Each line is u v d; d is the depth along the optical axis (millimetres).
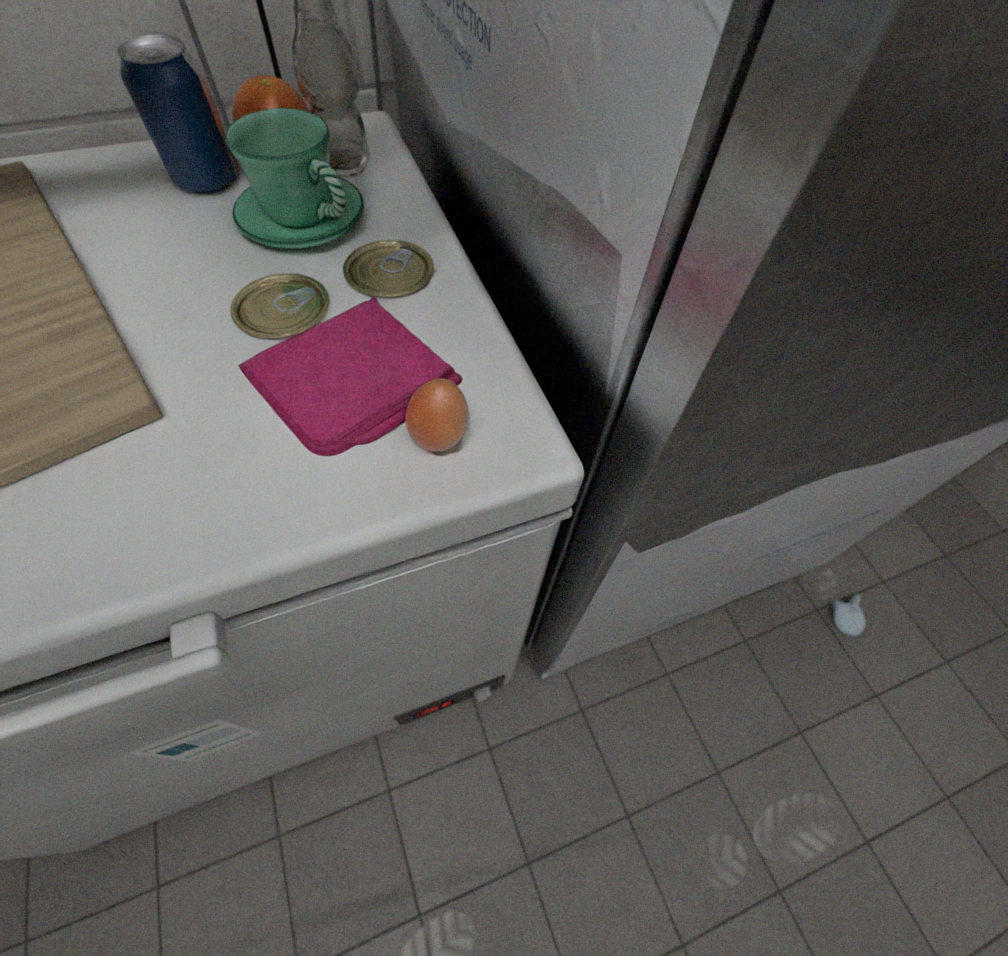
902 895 957
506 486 382
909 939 924
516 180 440
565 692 1113
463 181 569
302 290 476
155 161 575
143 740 539
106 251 495
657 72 251
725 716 1101
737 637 1189
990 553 1331
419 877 938
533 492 387
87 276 469
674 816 1004
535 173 402
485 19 404
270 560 345
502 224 499
